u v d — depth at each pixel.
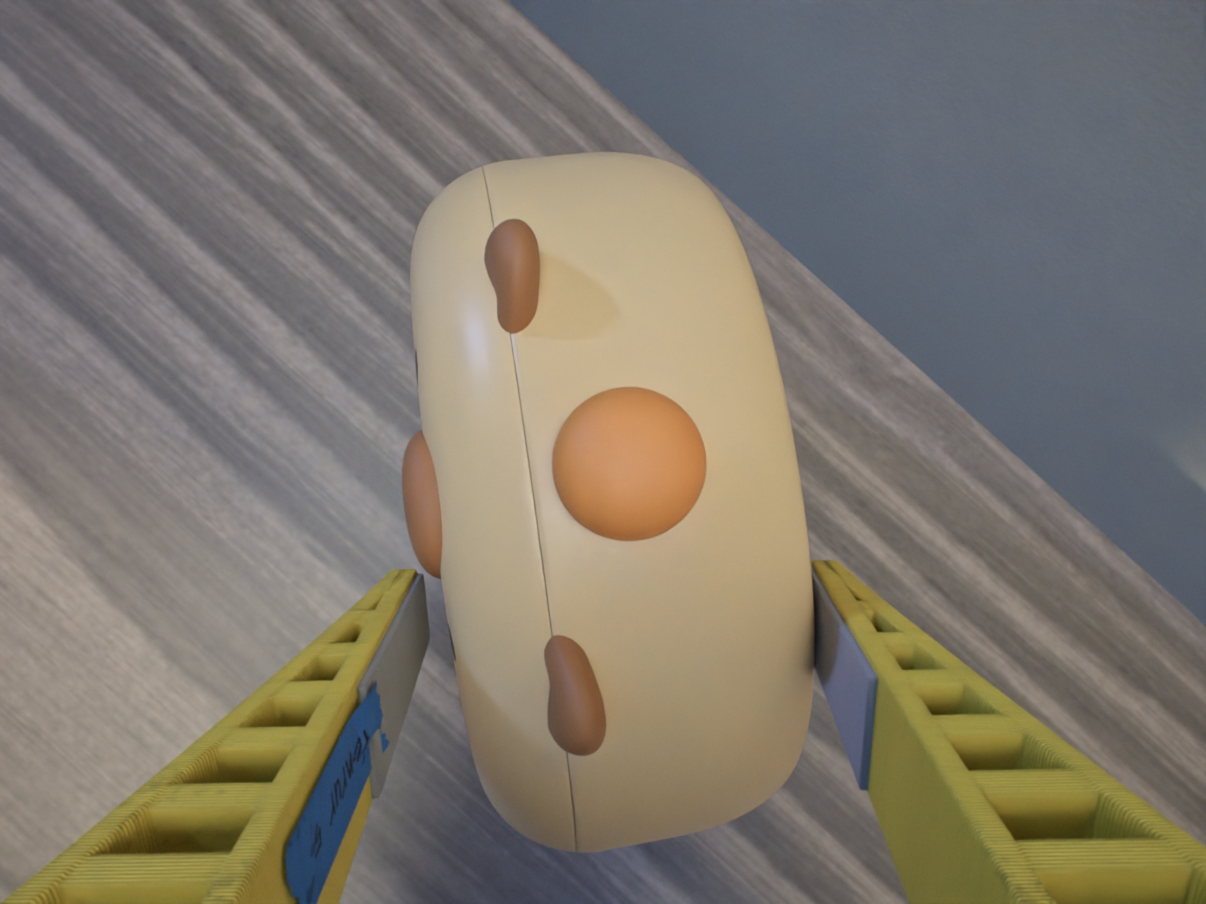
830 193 0.350
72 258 0.205
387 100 0.218
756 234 0.223
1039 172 0.266
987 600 0.218
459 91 0.220
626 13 0.343
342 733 0.091
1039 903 0.063
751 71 0.320
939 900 0.079
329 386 0.208
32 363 0.202
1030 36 0.229
